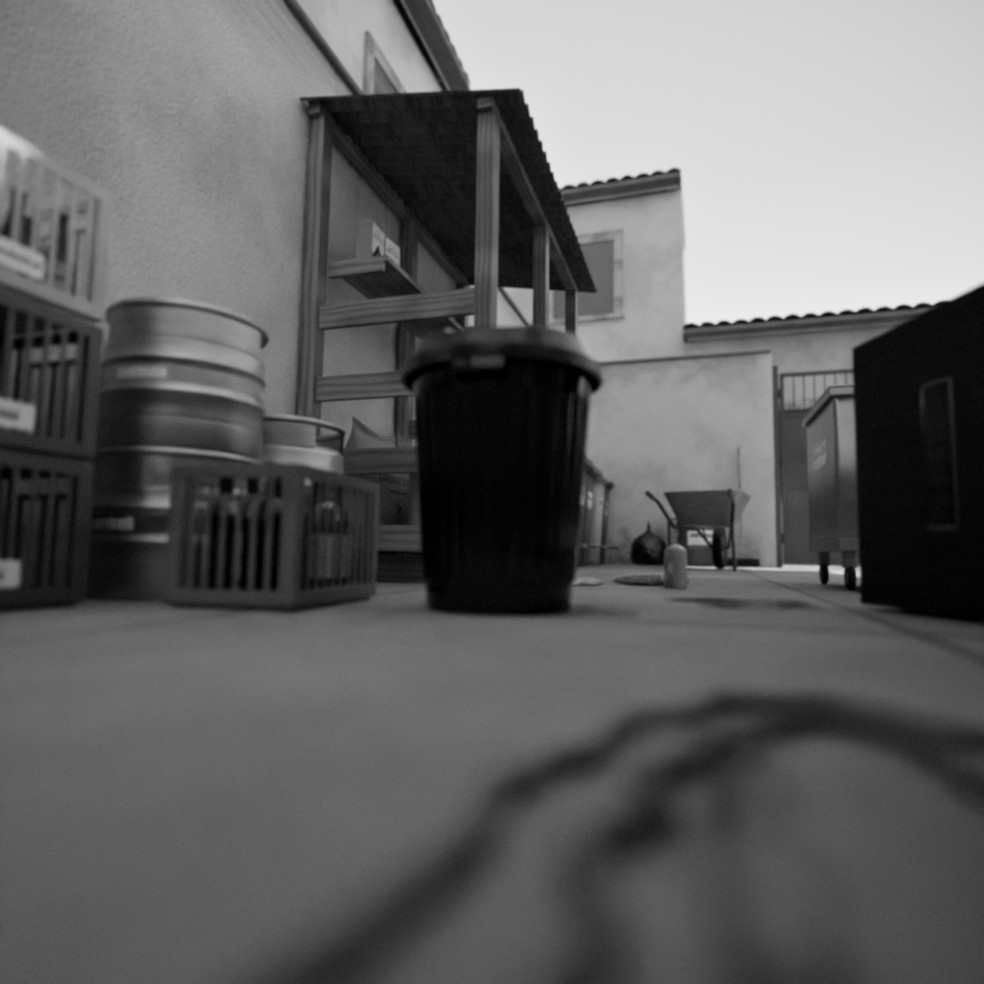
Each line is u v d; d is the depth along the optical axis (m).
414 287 2.846
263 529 1.312
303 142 2.650
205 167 2.113
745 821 0.249
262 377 1.743
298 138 2.616
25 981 0.190
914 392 1.428
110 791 0.336
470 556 1.269
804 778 0.373
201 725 0.462
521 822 0.306
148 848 0.274
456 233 3.622
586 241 10.451
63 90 1.637
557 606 1.315
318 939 0.187
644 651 0.844
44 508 1.382
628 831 0.275
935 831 0.304
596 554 6.258
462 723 0.479
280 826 0.298
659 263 10.099
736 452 6.851
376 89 6.629
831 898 0.243
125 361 1.534
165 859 0.265
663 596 1.921
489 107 2.400
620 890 0.246
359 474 2.565
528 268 3.949
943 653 0.870
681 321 9.914
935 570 1.354
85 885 0.243
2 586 1.172
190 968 0.197
